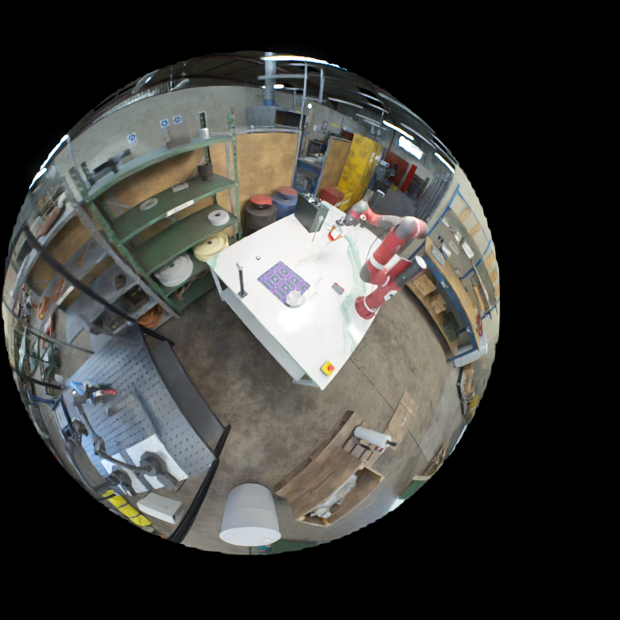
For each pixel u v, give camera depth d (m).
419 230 0.436
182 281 1.452
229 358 1.621
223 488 0.950
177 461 0.609
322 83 1.732
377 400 1.338
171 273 1.390
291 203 1.739
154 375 0.852
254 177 1.536
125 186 0.786
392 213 3.315
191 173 1.085
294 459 1.123
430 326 1.716
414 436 0.963
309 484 0.791
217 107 2.037
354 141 1.692
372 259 0.717
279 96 2.212
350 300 1.102
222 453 1.164
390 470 0.794
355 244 1.397
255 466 1.099
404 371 1.453
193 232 1.261
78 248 0.783
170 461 0.594
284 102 2.476
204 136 0.673
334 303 1.090
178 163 0.937
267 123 2.483
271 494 0.876
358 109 3.732
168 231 1.286
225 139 0.678
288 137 1.260
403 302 1.927
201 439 0.701
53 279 0.649
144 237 1.243
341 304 1.086
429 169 3.194
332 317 1.041
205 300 1.926
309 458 1.101
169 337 1.708
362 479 0.673
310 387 1.476
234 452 1.174
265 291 1.130
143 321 1.546
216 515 0.712
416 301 1.938
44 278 0.588
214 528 0.547
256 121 2.596
